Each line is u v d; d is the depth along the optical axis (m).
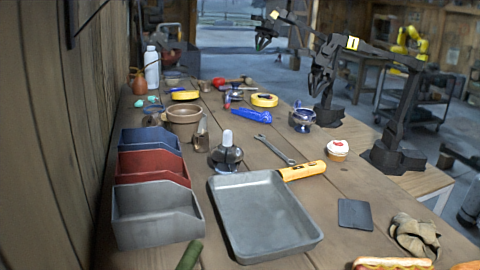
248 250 0.472
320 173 0.736
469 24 5.520
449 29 6.099
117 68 1.196
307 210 0.591
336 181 0.703
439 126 3.413
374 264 0.403
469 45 5.623
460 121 4.042
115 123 0.943
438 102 3.157
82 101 0.498
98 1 0.678
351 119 1.554
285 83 5.219
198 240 0.458
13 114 0.208
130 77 2.253
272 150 0.835
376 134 1.374
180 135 0.825
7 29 0.192
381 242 0.499
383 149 1.026
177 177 0.580
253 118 1.046
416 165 1.042
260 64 6.855
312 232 0.499
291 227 0.533
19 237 0.190
